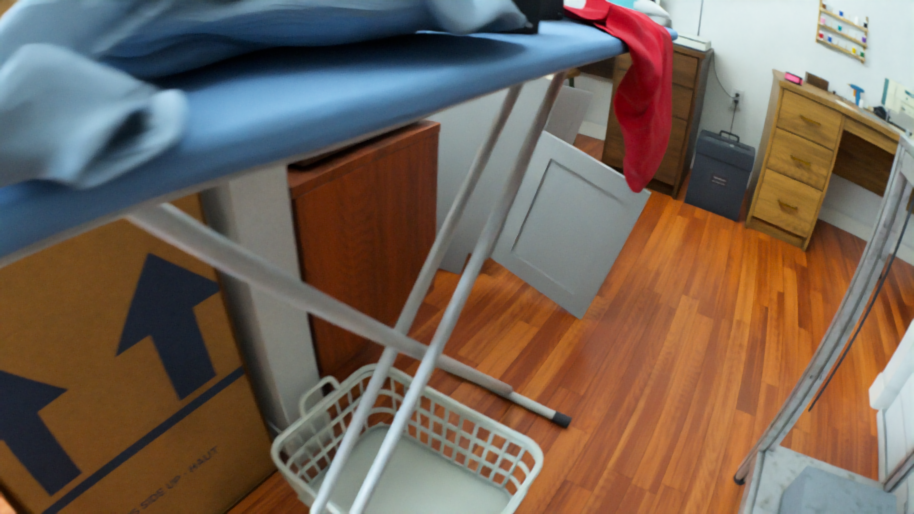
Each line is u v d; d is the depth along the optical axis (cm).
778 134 170.0
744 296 153.9
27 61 8.6
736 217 202.5
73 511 48.7
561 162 130.8
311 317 89.5
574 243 137.0
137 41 15.7
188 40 20.3
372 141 91.9
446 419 95.1
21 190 10.7
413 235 109.3
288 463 84.1
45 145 9.5
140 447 60.8
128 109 10.4
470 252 155.1
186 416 68.6
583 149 266.9
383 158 91.2
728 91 224.3
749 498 73.0
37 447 42.8
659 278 162.3
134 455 59.9
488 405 114.8
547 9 47.8
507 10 22.8
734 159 191.4
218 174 15.0
